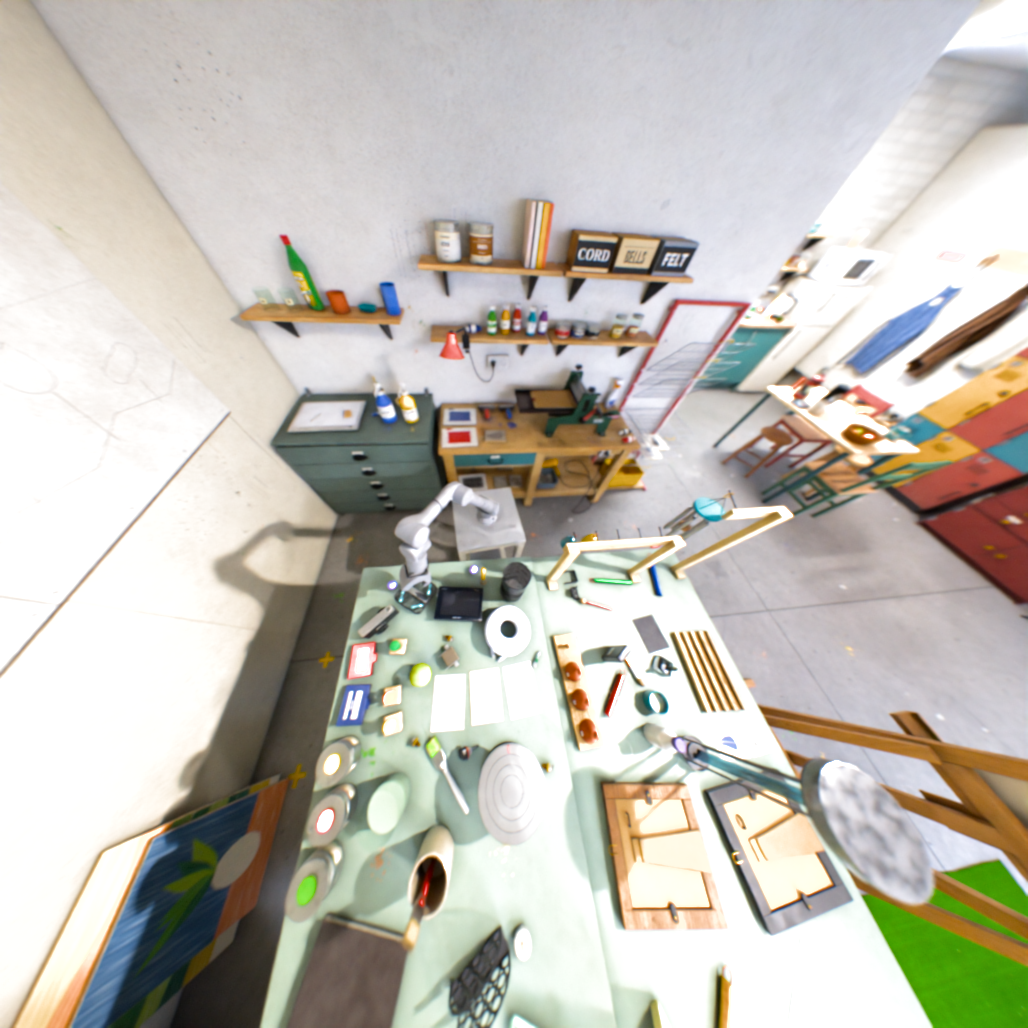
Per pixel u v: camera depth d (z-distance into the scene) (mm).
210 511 1115
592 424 1851
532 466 1891
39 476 677
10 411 640
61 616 705
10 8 675
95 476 778
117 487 824
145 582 886
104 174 838
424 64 835
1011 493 2022
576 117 945
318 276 1243
